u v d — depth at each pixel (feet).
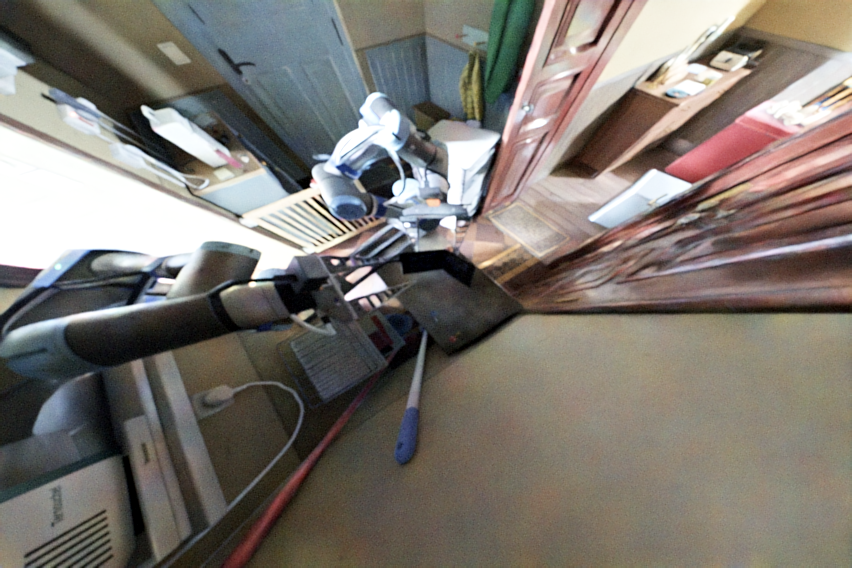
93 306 0.816
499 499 0.440
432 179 1.216
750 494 0.263
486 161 4.230
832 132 1.429
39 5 2.571
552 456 0.464
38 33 2.705
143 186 2.478
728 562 0.228
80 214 2.607
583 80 3.196
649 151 7.453
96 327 0.441
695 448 0.336
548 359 0.898
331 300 0.779
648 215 2.706
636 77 4.430
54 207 2.435
